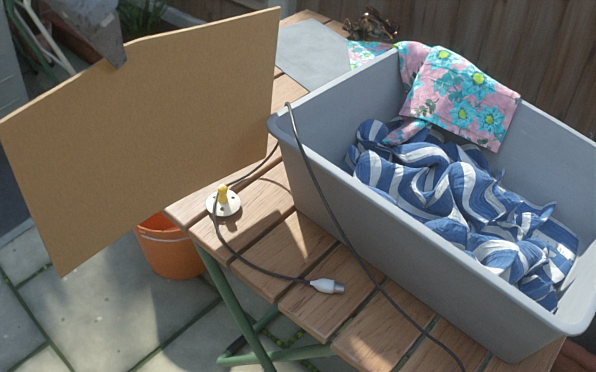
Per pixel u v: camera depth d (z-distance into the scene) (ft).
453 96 2.155
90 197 1.509
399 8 4.941
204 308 4.411
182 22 7.502
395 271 1.796
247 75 1.716
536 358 1.619
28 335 3.998
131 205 1.688
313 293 1.812
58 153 1.311
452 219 1.849
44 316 4.166
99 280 4.518
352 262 1.921
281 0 5.757
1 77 5.457
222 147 1.868
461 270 1.483
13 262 4.561
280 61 2.937
